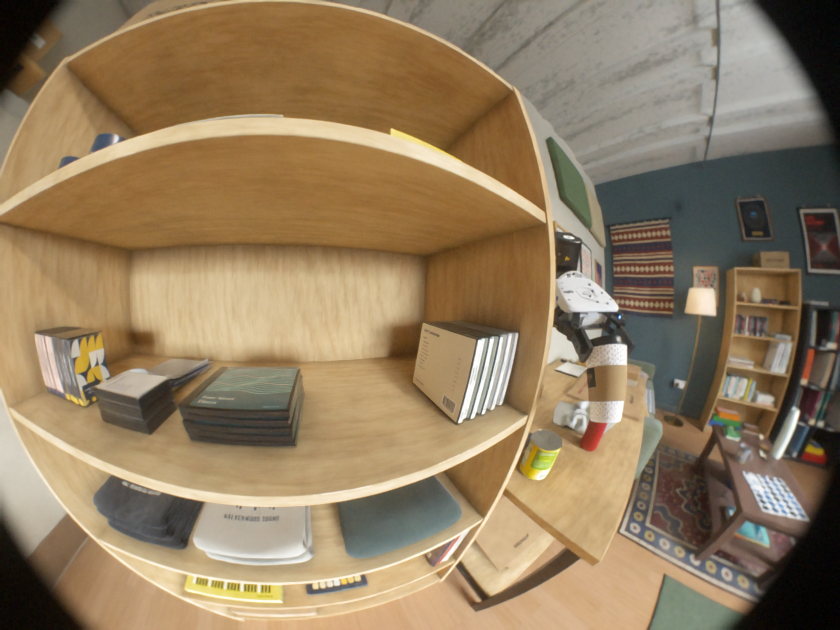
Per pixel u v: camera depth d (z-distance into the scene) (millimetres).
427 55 148
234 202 148
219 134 58
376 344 478
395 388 319
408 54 147
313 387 291
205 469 76
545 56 441
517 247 252
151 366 171
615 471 179
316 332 414
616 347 141
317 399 256
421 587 237
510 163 241
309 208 201
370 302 465
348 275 438
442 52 139
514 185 242
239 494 72
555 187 972
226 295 315
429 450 170
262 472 104
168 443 72
